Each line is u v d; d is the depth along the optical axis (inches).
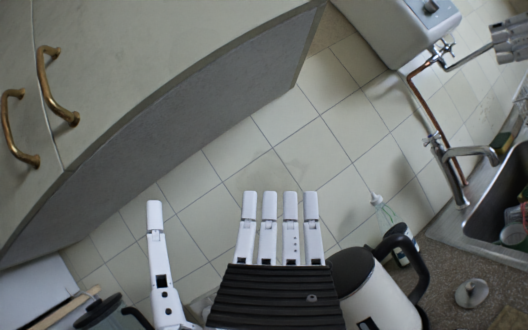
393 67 20.56
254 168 20.82
